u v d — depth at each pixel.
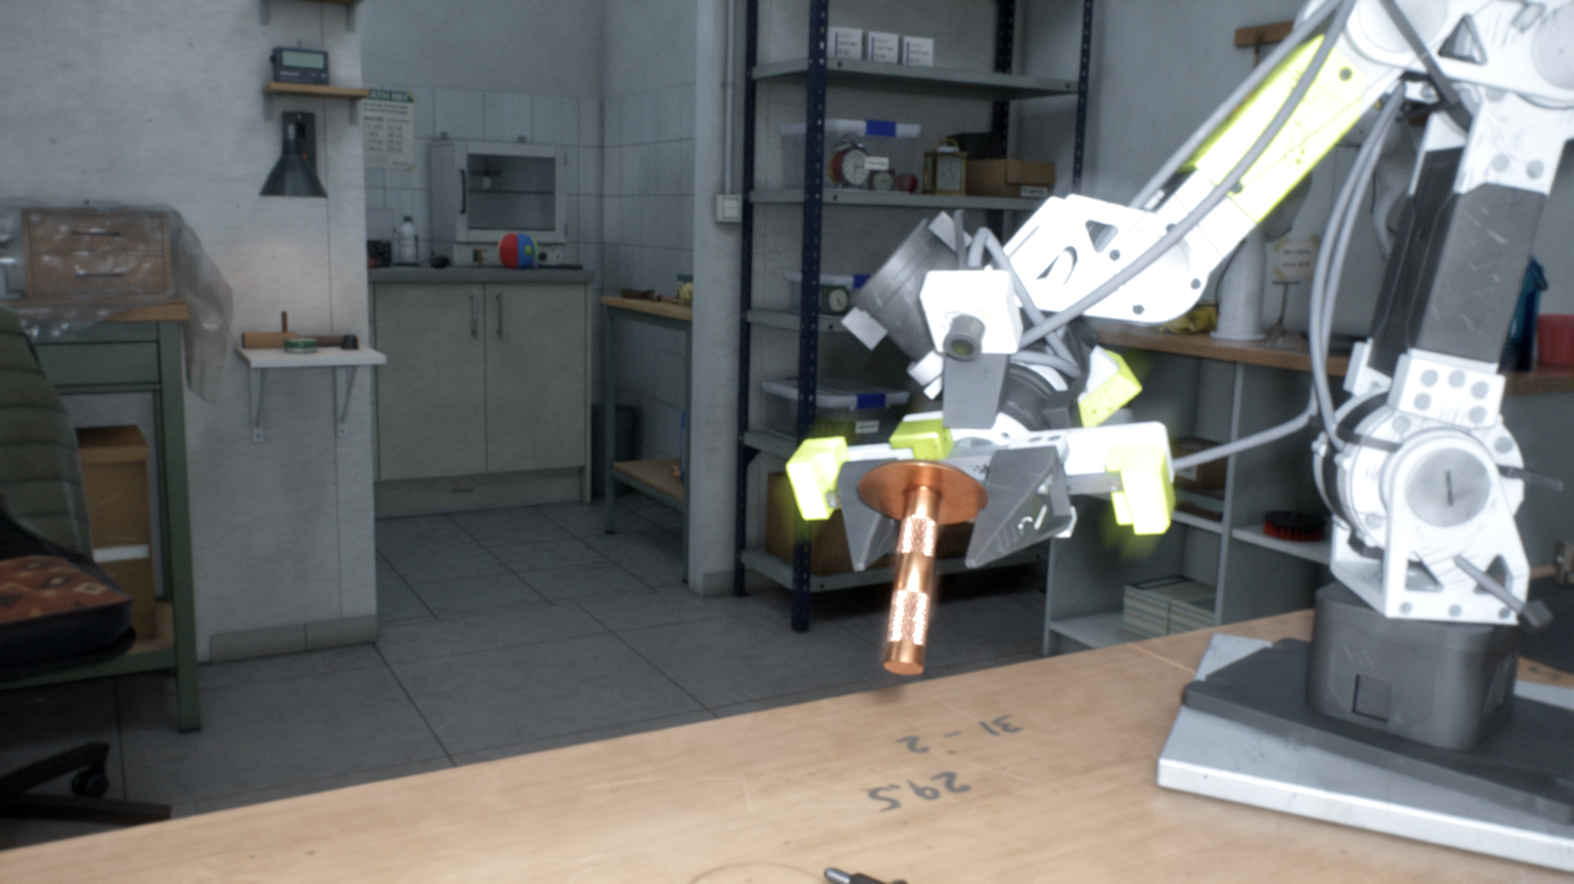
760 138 3.630
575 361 4.837
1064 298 0.578
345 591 3.267
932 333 0.549
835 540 3.538
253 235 3.026
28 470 2.291
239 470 3.095
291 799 0.555
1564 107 0.568
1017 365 0.584
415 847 0.516
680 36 4.623
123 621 2.057
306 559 3.207
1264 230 2.850
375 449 4.526
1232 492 2.766
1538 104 0.557
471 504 4.797
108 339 2.531
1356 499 0.592
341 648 3.260
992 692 0.703
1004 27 3.962
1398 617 0.589
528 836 0.527
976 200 3.544
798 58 3.648
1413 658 0.592
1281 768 0.580
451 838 0.524
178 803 2.397
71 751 2.360
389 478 4.567
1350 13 0.531
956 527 3.748
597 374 5.506
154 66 2.869
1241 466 2.767
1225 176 0.521
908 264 0.596
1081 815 0.560
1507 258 0.565
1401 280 0.608
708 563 3.772
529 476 4.890
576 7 5.207
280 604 3.193
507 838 0.525
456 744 2.695
